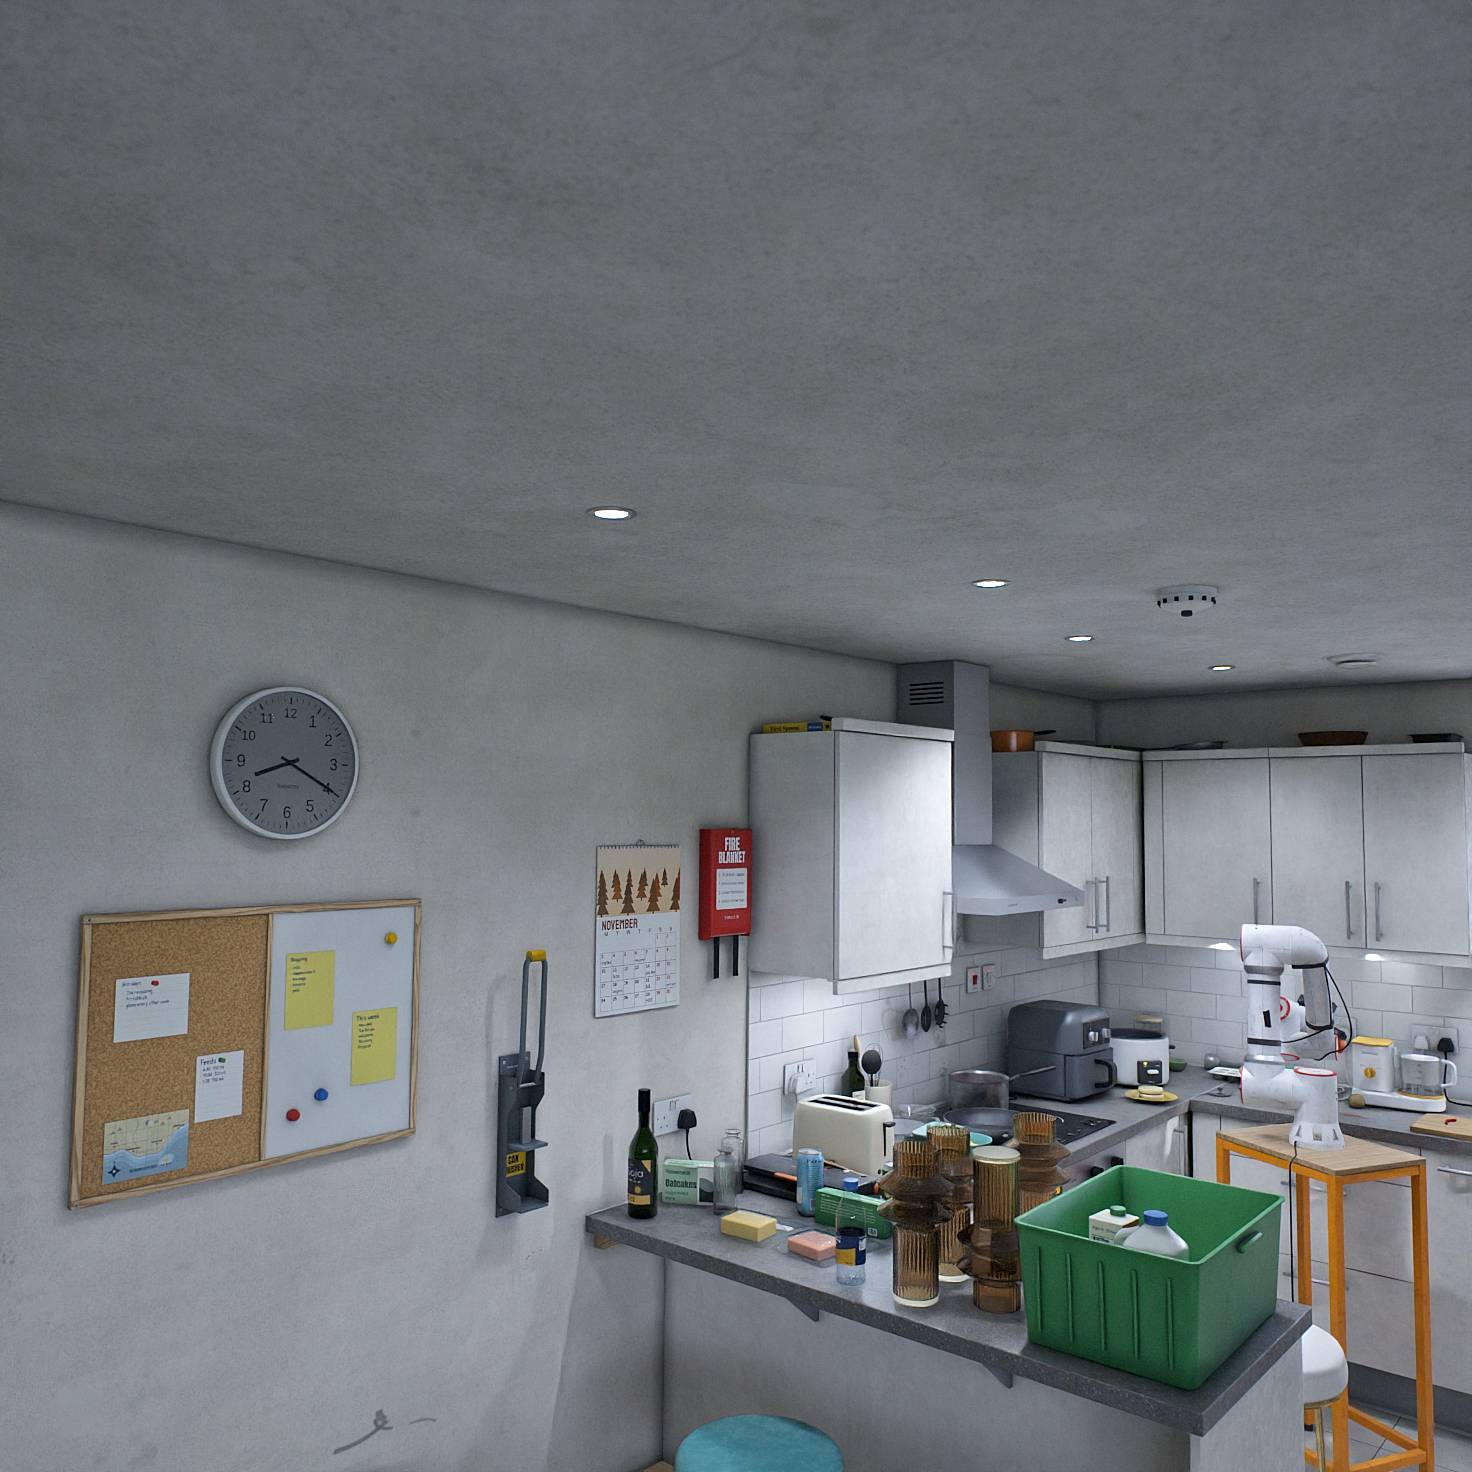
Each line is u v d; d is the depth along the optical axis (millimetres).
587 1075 3006
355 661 2562
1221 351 1361
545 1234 2888
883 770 3461
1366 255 1129
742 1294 3007
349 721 2546
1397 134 931
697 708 3358
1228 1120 4230
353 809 2545
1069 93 882
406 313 1278
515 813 2867
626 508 2073
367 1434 2516
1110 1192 2618
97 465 1845
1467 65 846
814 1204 2986
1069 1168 3628
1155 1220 2191
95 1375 2125
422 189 1025
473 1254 2731
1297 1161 3463
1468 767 4138
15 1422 2028
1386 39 818
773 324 1298
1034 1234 2266
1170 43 825
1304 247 1114
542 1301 2874
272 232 1103
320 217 1075
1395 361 1386
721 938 3397
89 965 2124
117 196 1041
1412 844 4158
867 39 823
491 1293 2764
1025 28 810
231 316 1289
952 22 805
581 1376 2956
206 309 1272
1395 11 790
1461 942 4047
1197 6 787
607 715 3102
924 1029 4092
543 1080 2824
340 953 2495
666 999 3213
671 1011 3237
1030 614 3096
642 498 2008
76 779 2137
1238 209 1047
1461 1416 3788
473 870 2770
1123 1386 2103
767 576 2642
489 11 798
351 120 924
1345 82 866
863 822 3378
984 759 4086
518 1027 2850
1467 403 1522
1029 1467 2494
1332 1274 3340
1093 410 1560
